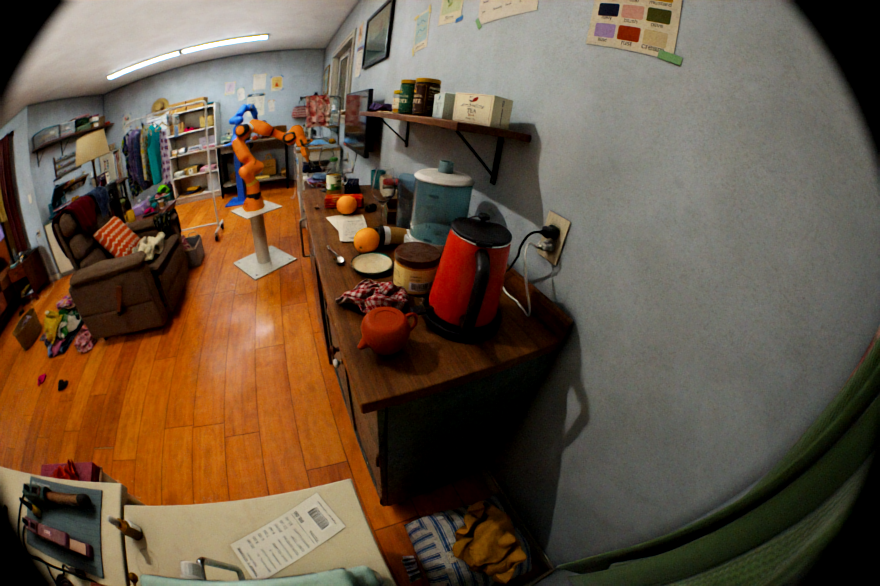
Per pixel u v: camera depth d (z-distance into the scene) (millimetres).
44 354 901
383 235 883
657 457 436
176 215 1737
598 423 593
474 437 793
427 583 747
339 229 1002
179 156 3382
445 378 530
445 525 756
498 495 967
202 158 3639
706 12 145
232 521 321
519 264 786
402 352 571
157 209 1844
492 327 636
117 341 1327
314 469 1085
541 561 787
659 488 420
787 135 135
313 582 123
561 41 450
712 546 85
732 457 275
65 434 637
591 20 357
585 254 580
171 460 897
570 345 660
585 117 483
